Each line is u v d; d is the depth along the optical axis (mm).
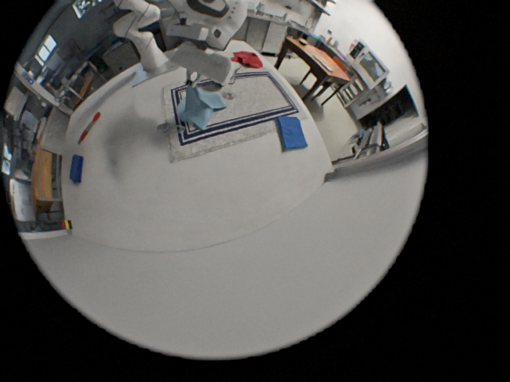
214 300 63
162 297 60
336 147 1104
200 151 369
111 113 439
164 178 346
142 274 121
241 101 431
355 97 967
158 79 493
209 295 76
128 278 87
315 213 200
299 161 358
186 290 89
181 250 265
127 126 408
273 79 486
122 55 1038
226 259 188
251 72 496
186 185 340
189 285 105
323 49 1421
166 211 311
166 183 341
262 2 791
